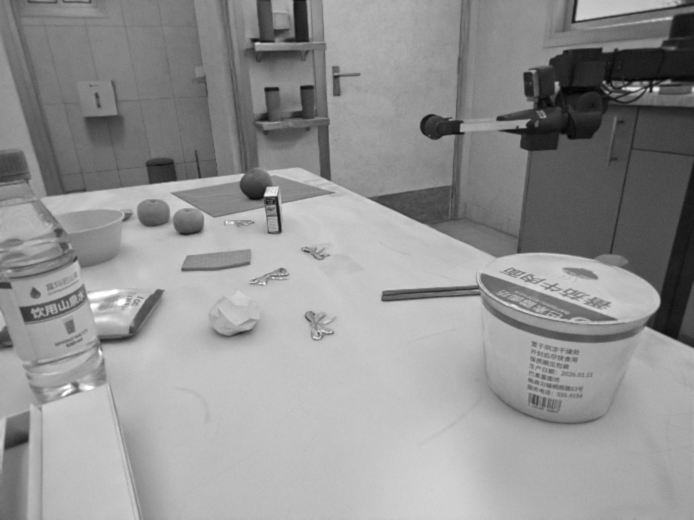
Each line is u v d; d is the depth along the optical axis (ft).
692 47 2.601
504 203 9.685
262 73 8.031
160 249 2.612
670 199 4.834
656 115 4.807
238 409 1.301
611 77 2.633
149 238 2.811
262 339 1.650
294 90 8.355
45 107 12.514
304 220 3.038
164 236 2.836
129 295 1.839
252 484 1.056
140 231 2.956
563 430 1.174
